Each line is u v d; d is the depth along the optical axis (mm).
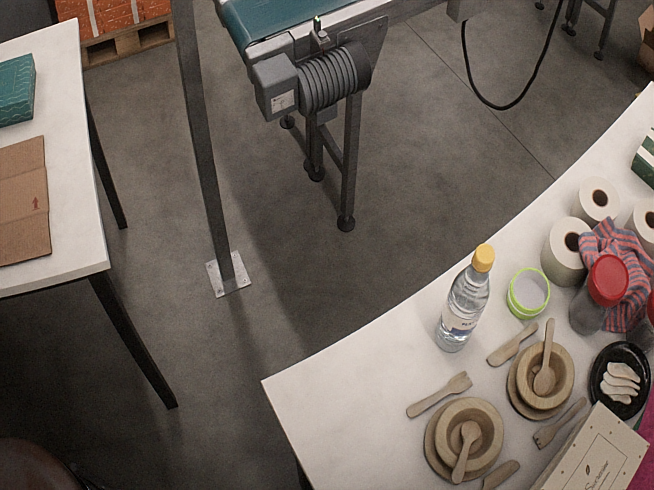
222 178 1953
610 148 1005
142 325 1400
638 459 379
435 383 636
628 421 498
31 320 1295
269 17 1355
